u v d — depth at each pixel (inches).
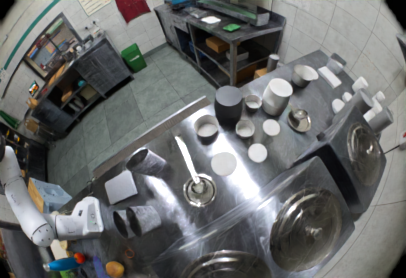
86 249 17.91
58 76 47.85
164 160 22.14
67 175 65.57
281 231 8.37
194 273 8.12
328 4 13.51
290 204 9.08
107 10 46.38
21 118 47.95
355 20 9.71
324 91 22.30
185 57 80.10
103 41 49.62
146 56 89.85
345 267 4.17
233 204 18.47
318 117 20.65
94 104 82.54
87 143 70.71
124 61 75.26
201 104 65.81
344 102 20.46
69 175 65.24
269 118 22.18
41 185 43.40
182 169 21.47
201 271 8.13
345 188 9.54
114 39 65.40
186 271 8.34
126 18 57.50
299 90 23.26
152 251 17.29
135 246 17.81
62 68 48.29
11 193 5.15
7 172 5.19
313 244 7.19
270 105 20.50
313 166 9.88
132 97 76.27
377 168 7.31
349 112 10.76
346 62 20.40
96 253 17.54
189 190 20.12
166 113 67.44
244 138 21.28
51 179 67.59
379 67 11.05
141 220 14.42
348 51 18.62
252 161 20.21
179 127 24.17
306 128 20.15
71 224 13.98
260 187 18.67
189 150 22.39
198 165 21.31
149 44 82.94
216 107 20.55
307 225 7.99
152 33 76.78
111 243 18.26
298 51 36.10
